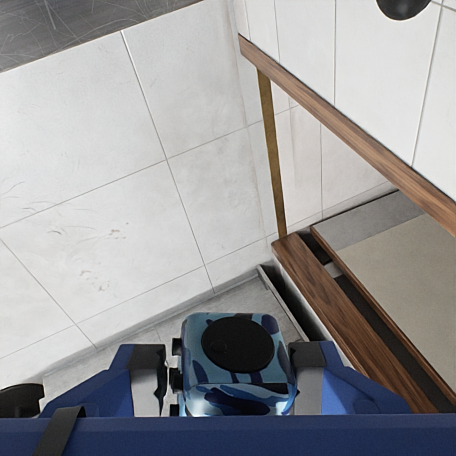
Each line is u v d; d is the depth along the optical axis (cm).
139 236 163.3
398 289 171.9
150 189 151.0
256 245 195.8
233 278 205.1
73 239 151.7
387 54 70.9
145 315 196.3
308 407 13.1
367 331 161.6
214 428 9.0
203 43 124.6
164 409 167.6
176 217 164.7
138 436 8.8
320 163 177.5
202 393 11.6
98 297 176.1
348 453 8.2
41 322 172.2
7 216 135.3
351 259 184.8
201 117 140.4
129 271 173.5
